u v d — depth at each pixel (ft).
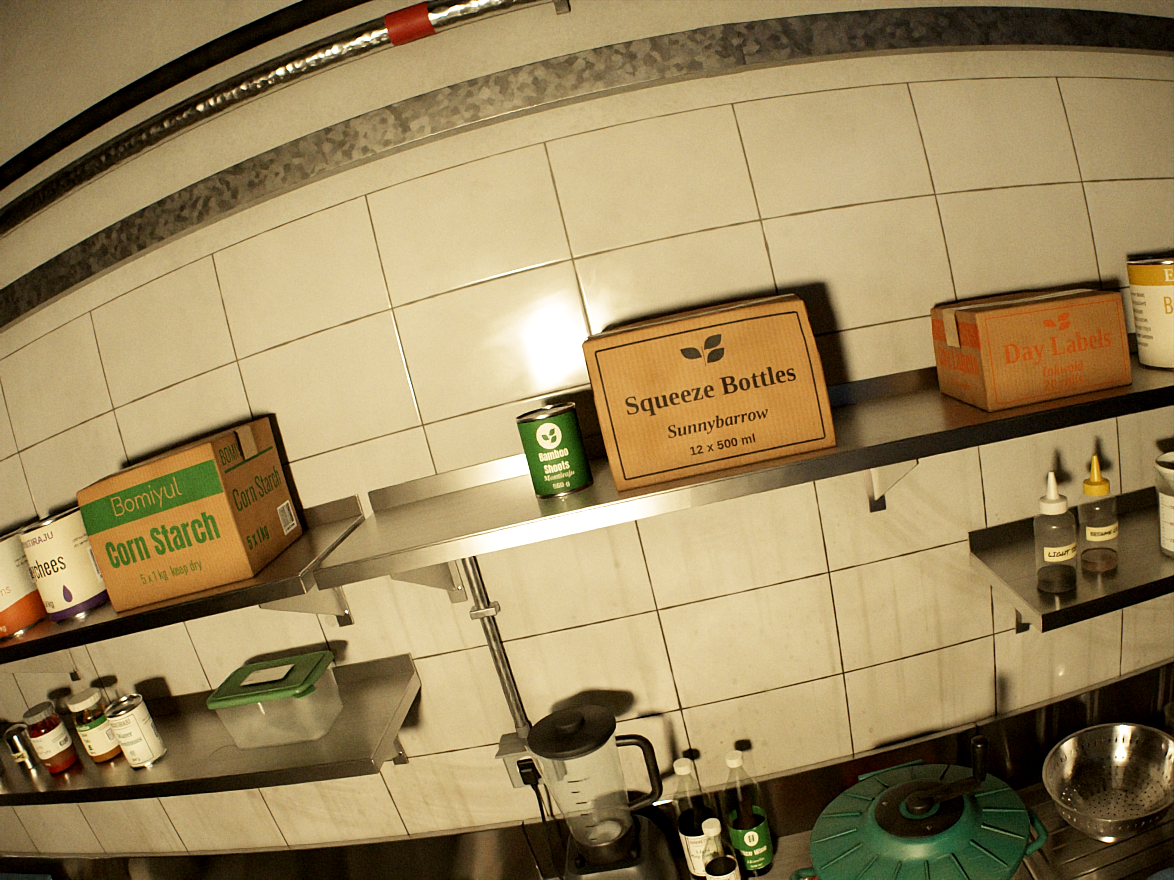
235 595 3.507
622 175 3.884
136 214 3.693
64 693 4.811
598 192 3.911
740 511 4.432
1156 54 3.491
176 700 4.773
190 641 4.666
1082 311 3.279
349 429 4.273
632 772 4.935
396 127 3.628
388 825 5.077
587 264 4.027
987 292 4.057
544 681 4.737
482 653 4.681
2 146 3.602
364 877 5.135
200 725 4.519
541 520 3.414
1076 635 4.694
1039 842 3.455
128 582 3.613
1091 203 3.874
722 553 4.504
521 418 3.732
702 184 3.900
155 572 3.597
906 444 3.317
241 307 4.047
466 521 3.651
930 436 3.309
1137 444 4.312
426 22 3.400
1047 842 4.241
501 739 4.778
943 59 3.648
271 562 3.836
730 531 4.466
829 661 4.713
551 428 3.585
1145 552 3.839
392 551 3.454
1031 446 4.321
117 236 3.724
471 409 4.251
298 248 3.959
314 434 4.278
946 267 4.020
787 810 4.949
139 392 4.173
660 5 3.585
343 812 5.051
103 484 3.458
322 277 4.014
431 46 3.634
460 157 3.838
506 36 3.630
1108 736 4.506
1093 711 4.785
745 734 4.858
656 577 4.544
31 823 5.234
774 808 4.942
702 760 4.912
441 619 4.615
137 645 4.680
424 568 4.065
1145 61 3.558
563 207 3.933
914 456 3.332
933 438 3.308
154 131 3.493
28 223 3.795
